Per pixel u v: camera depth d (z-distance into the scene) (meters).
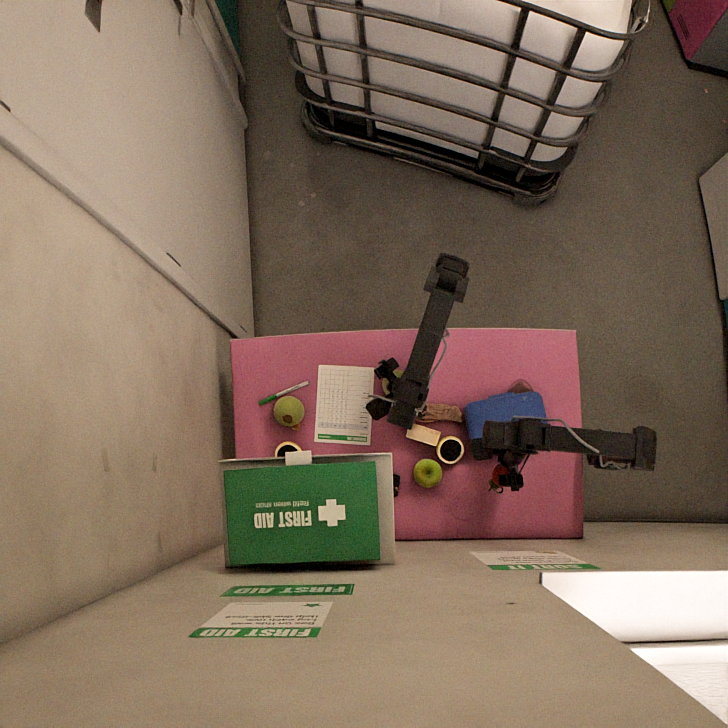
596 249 2.097
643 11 1.759
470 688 0.523
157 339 1.313
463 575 1.110
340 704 0.507
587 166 2.026
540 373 1.580
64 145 0.843
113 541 1.103
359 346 1.654
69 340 0.920
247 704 0.518
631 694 0.473
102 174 0.992
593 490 2.284
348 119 1.982
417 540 1.736
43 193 0.799
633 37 0.958
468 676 0.555
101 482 1.053
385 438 1.688
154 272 1.280
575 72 1.188
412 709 0.485
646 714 0.429
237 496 1.216
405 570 1.198
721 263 1.907
